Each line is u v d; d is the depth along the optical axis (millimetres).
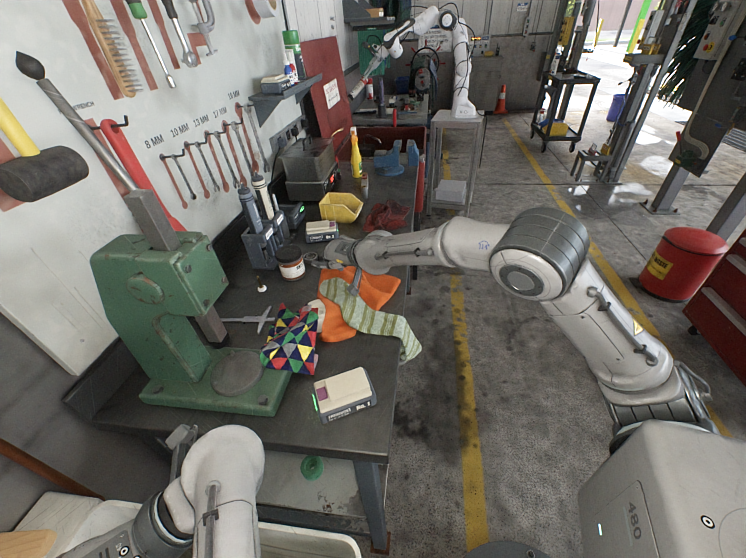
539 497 1269
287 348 710
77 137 590
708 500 297
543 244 342
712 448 331
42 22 529
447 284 2303
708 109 2455
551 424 1490
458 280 2332
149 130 742
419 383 1690
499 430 1480
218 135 938
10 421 538
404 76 5722
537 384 1653
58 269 569
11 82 494
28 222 523
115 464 730
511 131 5184
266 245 1041
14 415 543
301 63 1349
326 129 1836
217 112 977
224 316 864
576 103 6494
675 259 1923
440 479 1335
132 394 690
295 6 1570
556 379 1670
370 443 586
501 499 1270
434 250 466
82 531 543
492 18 5516
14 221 505
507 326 1968
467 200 2884
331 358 739
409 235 551
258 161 1227
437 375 1723
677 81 3493
